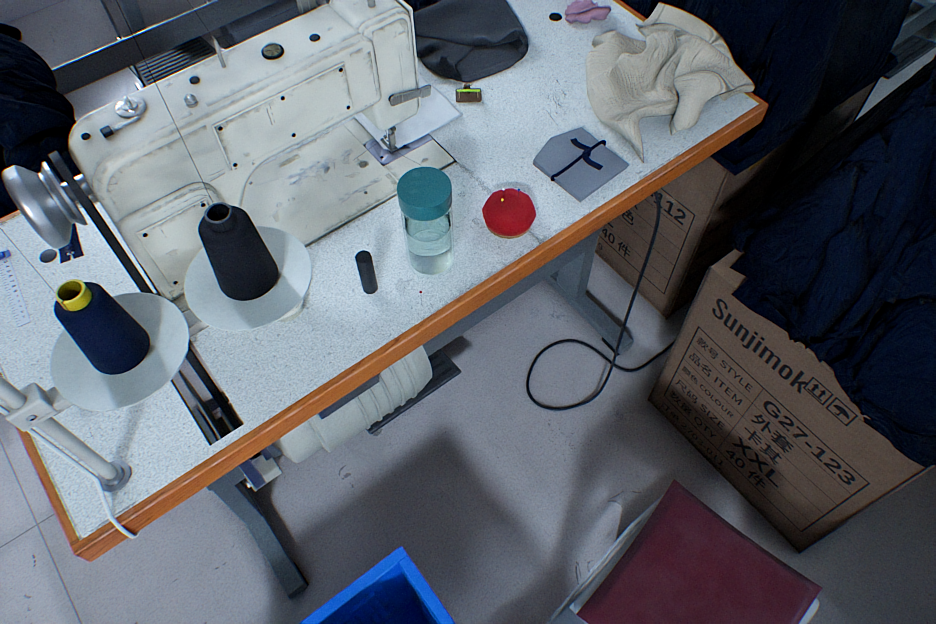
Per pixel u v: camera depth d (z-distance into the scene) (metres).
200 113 0.844
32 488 1.646
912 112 0.997
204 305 0.761
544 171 1.125
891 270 1.014
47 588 1.530
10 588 1.530
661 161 1.140
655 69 1.202
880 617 1.487
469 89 1.199
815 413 1.252
